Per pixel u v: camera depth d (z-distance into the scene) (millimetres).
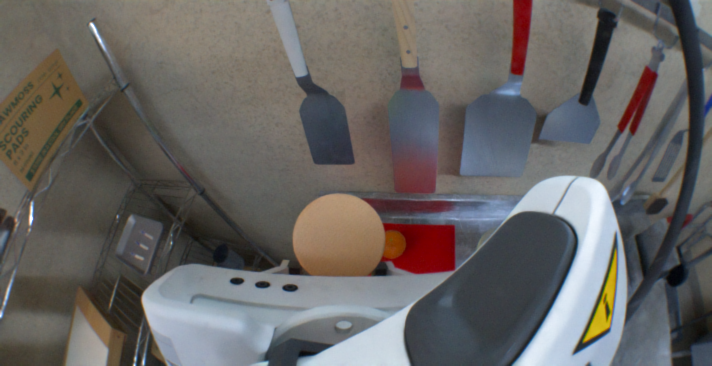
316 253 166
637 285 318
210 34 350
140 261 517
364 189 644
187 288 105
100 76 413
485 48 314
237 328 72
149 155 697
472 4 264
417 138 407
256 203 801
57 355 225
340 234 170
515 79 269
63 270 388
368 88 416
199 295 103
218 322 72
